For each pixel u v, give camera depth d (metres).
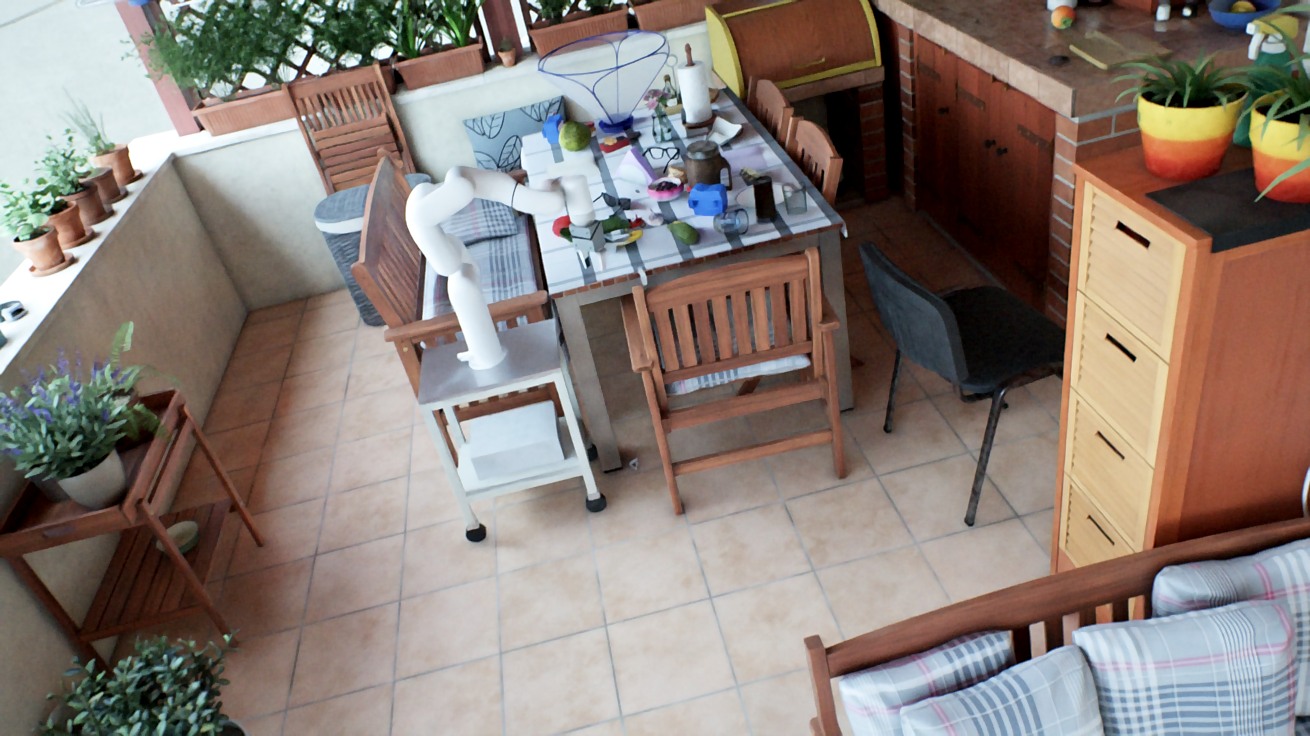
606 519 3.149
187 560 3.024
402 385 4.098
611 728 2.478
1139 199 1.770
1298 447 1.950
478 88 4.603
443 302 3.666
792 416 3.419
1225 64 2.914
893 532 2.864
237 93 4.600
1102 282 1.969
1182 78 1.785
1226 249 1.627
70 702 2.026
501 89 4.624
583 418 3.648
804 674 2.505
